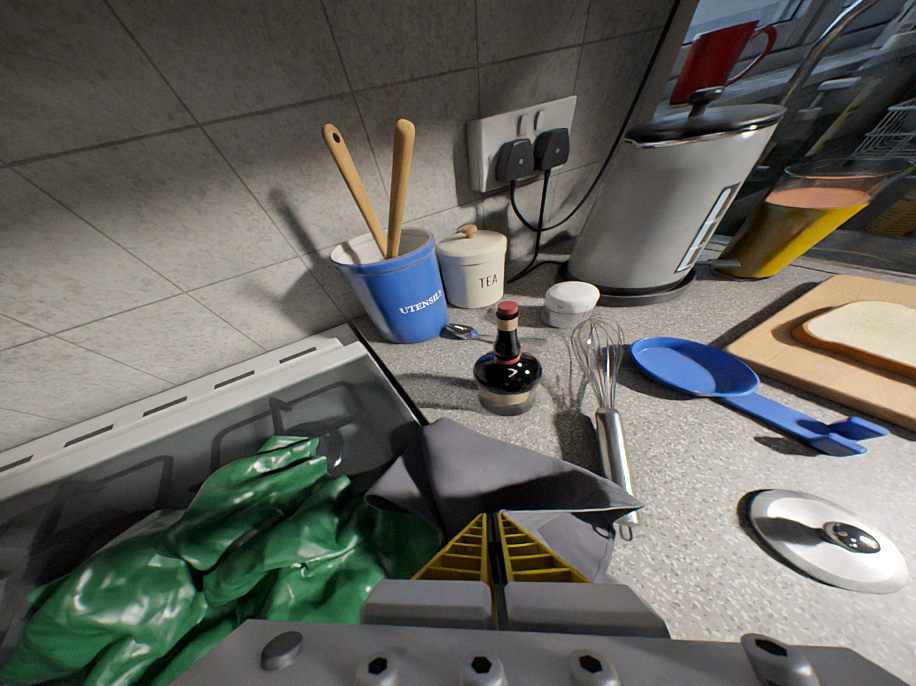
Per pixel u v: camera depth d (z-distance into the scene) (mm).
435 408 298
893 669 134
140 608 175
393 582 62
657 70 373
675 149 230
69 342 308
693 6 332
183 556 173
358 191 253
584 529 193
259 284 352
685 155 234
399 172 174
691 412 245
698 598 162
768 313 315
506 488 220
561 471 216
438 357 358
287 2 203
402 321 341
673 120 243
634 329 333
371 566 193
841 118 535
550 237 525
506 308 165
